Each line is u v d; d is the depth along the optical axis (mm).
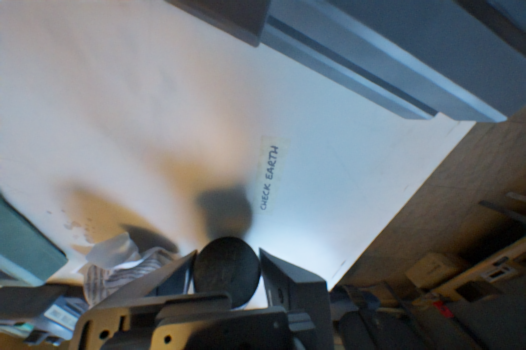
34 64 77
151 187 118
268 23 56
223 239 143
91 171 111
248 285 111
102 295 116
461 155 847
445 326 1490
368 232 145
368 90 71
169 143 98
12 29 69
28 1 65
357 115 88
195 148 100
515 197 952
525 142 803
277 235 149
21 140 98
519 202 1029
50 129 94
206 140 97
